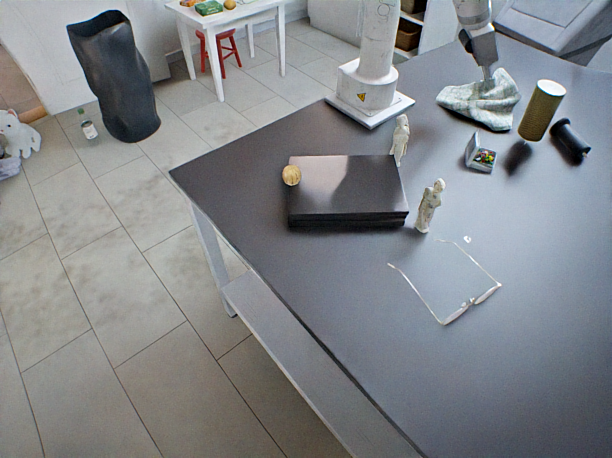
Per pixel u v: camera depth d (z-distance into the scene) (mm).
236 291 1165
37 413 1130
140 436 1101
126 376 1222
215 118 2149
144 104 1903
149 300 1404
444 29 2340
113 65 1659
